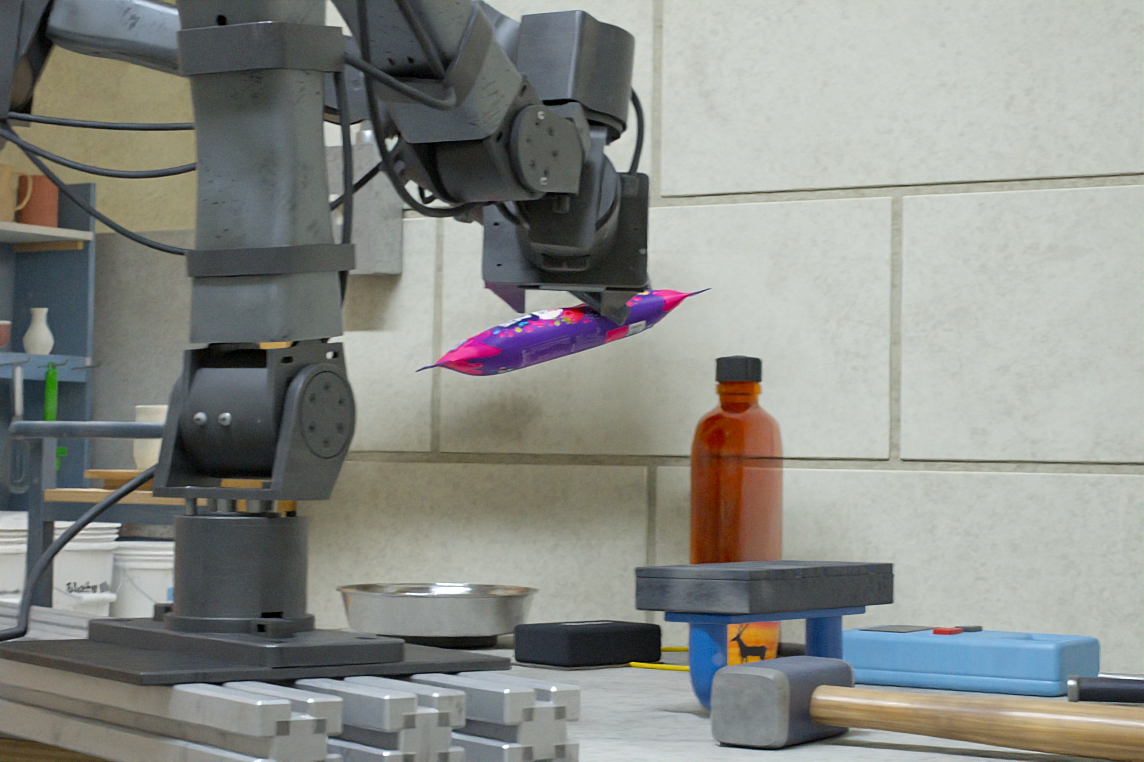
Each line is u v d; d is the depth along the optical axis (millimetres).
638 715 1385
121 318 6085
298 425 1197
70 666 1148
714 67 1906
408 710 1068
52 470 3812
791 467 1863
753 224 1884
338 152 2032
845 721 1246
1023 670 1537
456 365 1674
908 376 1813
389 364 2056
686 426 1907
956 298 1796
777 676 1228
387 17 1315
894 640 1583
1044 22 1769
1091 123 1748
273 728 1032
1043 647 1532
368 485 2062
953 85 1803
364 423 2067
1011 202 1777
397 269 2044
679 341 1913
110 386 6095
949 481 1793
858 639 1596
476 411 2009
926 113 1813
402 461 2049
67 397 6009
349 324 2079
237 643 1142
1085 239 1747
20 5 1728
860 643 1595
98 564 5474
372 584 1927
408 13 1291
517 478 1986
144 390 6038
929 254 1808
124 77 6479
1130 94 1734
